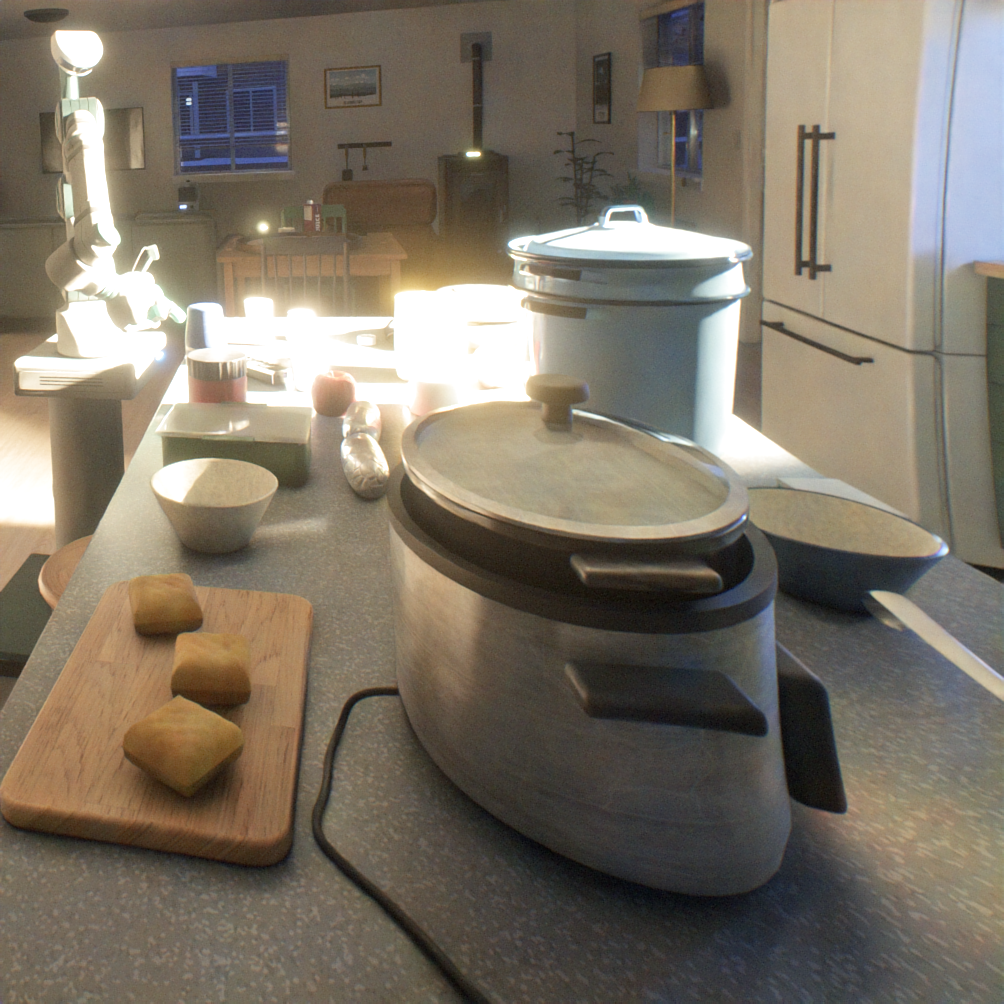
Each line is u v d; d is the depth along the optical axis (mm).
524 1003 541
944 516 2868
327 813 670
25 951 573
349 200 6022
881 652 860
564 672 591
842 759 731
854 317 3055
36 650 900
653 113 7133
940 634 808
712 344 1229
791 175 3393
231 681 755
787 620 899
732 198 5603
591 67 8314
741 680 585
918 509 2869
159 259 6324
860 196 3002
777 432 3560
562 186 8942
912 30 2779
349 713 761
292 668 816
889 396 2918
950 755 752
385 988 544
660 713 541
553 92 8875
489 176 8440
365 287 6183
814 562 902
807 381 3338
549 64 8857
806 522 1003
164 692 791
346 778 704
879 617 849
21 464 4040
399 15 9098
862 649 862
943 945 614
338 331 2178
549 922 585
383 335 2118
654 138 7149
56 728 751
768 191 3560
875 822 682
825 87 3173
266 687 791
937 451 2845
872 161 2942
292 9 8637
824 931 604
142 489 1282
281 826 634
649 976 562
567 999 545
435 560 659
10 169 10116
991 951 619
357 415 1416
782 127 3446
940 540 913
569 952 569
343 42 9235
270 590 992
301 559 1058
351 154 9327
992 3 2709
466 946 568
